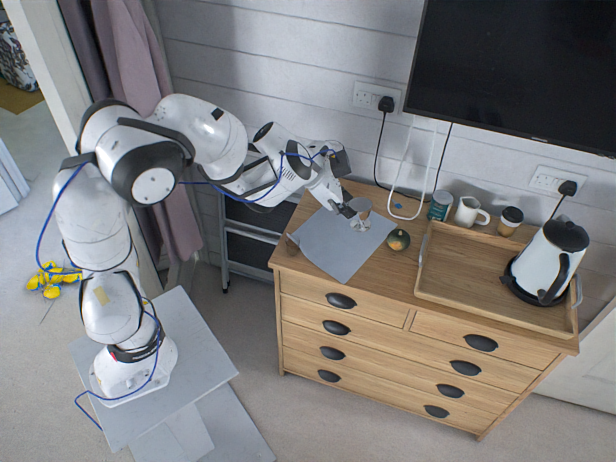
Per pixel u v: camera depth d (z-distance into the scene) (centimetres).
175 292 130.3
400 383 163.5
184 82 156.4
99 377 105.9
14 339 201.1
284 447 174.2
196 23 138.1
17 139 301.9
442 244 139.5
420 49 107.4
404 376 158.5
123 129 68.6
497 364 134.2
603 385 172.2
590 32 92.6
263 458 170.1
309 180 112.4
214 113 76.5
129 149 66.4
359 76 133.1
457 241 140.5
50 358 195.6
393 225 145.1
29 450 169.4
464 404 158.8
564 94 103.5
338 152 115.4
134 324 85.0
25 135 305.2
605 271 154.2
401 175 154.3
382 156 151.6
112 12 103.2
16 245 238.6
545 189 138.6
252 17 130.7
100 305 82.4
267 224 184.7
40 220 251.6
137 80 115.3
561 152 128.8
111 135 68.1
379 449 174.8
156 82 123.0
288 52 135.1
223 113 79.0
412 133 141.0
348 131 148.5
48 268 223.5
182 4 135.0
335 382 181.0
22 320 207.9
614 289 158.6
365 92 135.2
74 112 102.7
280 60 138.1
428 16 101.4
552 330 116.5
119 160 65.6
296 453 172.8
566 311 123.3
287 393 189.1
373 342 148.7
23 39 86.1
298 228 142.9
